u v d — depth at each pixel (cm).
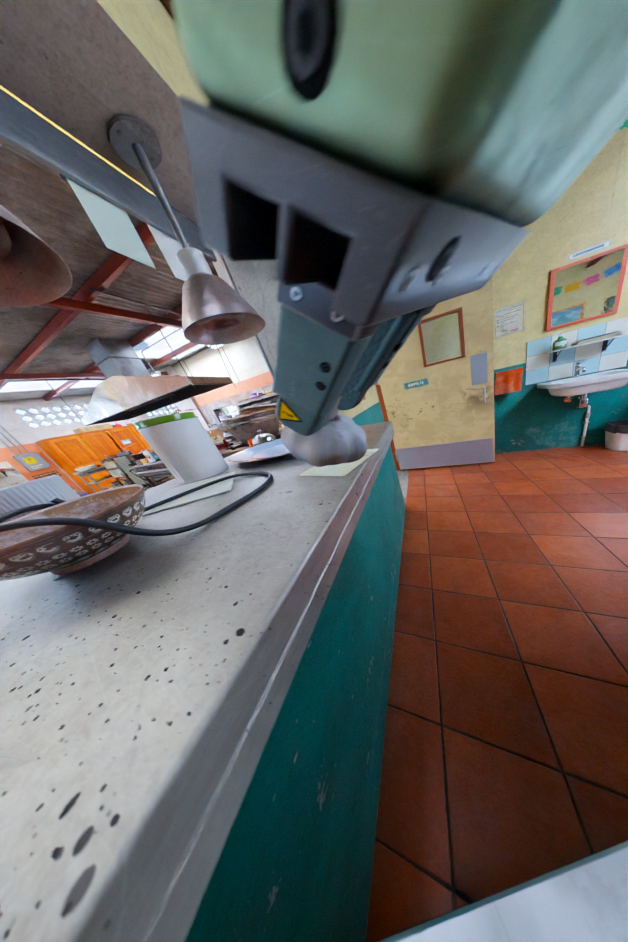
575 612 82.7
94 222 33.4
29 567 16.1
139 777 6.8
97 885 5.2
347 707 47.3
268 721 10.0
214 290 37.9
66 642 12.5
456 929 11.2
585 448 204.5
